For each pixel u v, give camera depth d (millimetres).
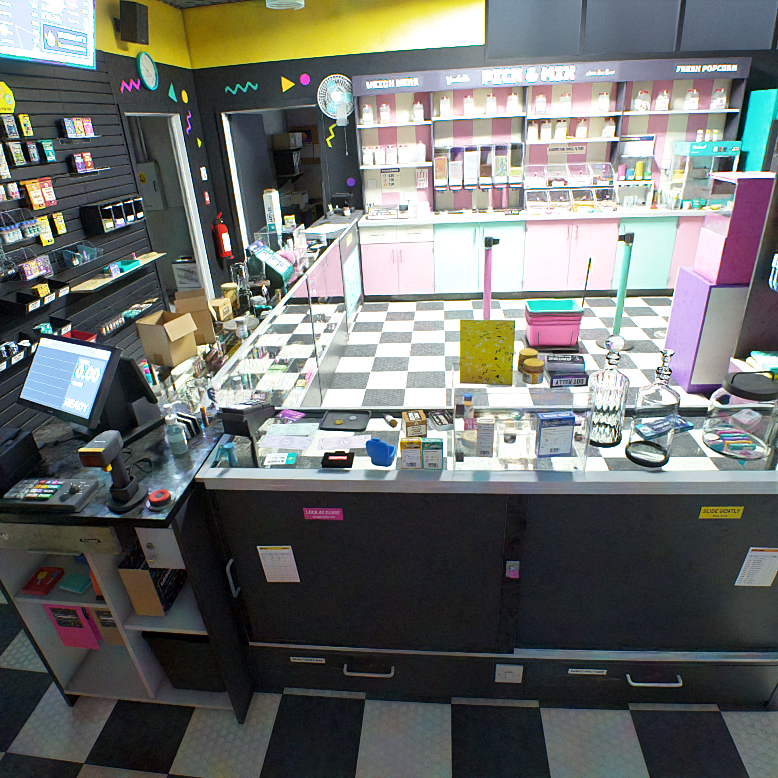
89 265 3785
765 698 1630
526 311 4308
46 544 1359
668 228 5145
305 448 1515
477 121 5361
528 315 4237
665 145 5281
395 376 4113
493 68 4898
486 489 1343
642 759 1549
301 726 1716
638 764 1538
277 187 7948
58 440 1637
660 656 1594
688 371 3560
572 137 5155
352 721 1723
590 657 1604
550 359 1285
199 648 1608
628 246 4026
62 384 1479
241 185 6044
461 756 1601
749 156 4918
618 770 1528
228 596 1636
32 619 1632
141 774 1592
